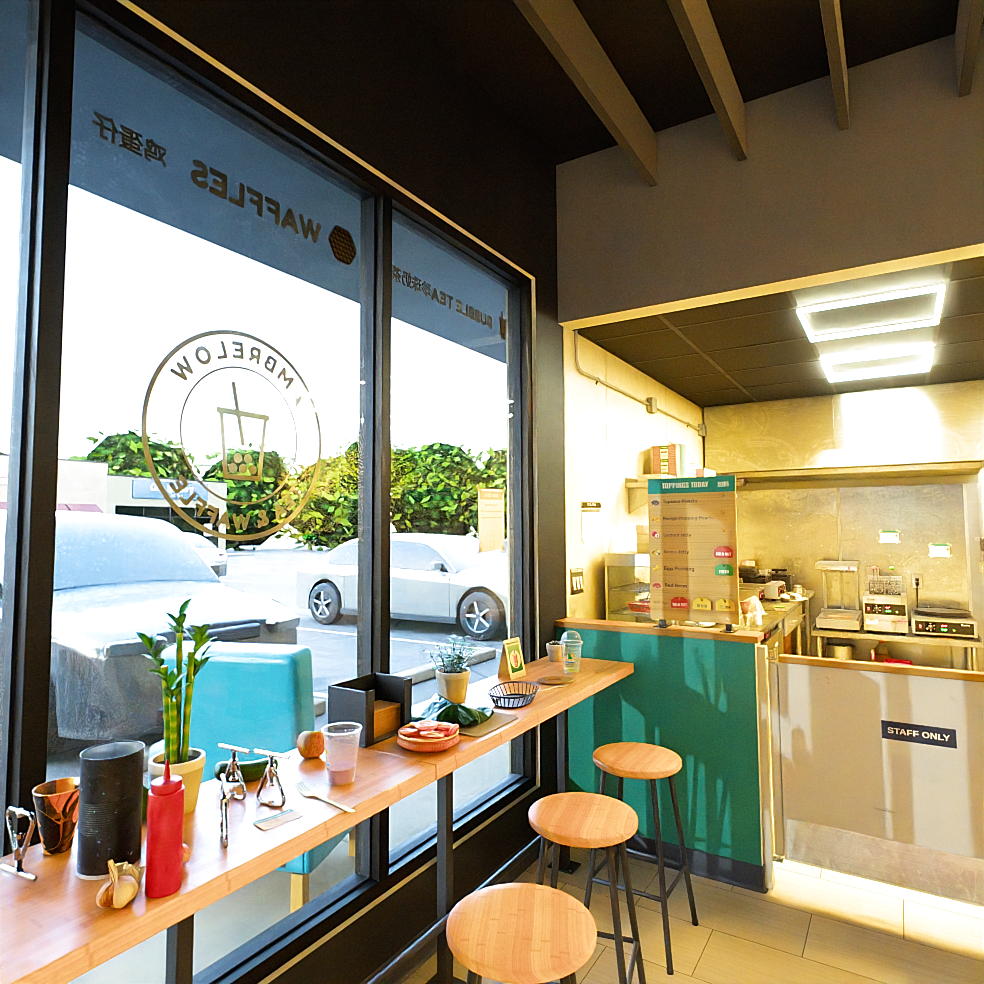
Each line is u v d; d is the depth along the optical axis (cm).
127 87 212.5
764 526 661.6
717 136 304.7
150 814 106.4
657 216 318.1
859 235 271.3
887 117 268.1
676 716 294.5
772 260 288.9
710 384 497.3
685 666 293.6
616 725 309.1
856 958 229.5
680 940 240.0
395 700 197.3
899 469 573.5
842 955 231.1
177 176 266.2
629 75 280.4
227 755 253.3
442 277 374.6
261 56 185.2
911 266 270.7
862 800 258.9
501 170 299.4
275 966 179.8
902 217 263.4
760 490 665.7
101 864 111.3
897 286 296.2
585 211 338.9
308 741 167.5
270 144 201.8
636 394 444.6
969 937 240.9
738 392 527.6
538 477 318.5
